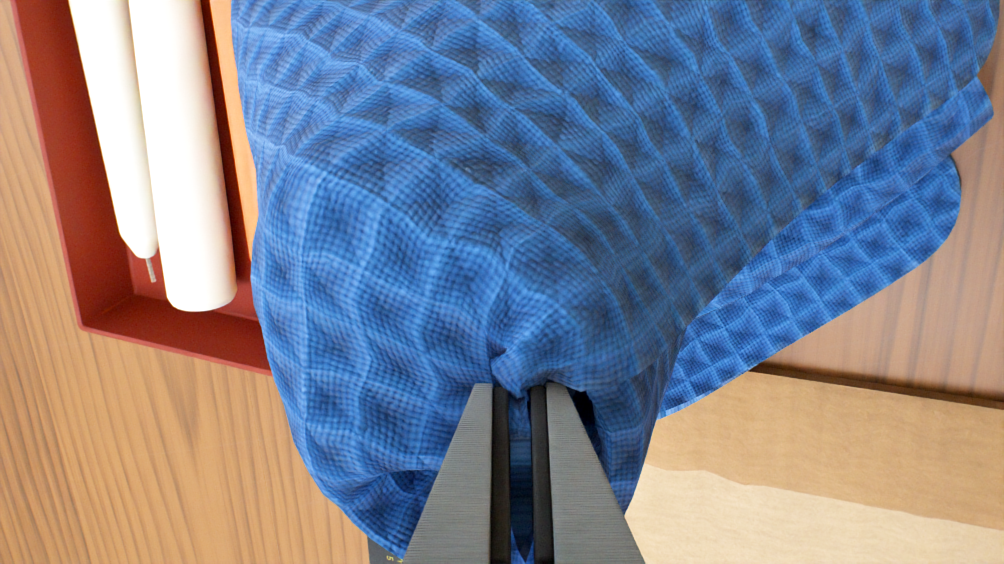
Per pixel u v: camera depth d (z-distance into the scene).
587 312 0.122
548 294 0.122
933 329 0.255
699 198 0.156
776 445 0.278
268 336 0.140
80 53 0.298
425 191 0.127
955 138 0.217
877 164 0.222
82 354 0.381
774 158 0.170
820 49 0.177
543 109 0.142
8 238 0.370
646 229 0.145
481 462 0.115
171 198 0.299
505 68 0.144
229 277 0.317
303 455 0.142
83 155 0.320
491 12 0.150
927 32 0.191
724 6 0.165
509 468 0.126
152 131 0.292
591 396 0.131
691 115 0.159
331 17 0.163
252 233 0.302
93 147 0.324
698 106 0.160
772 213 0.168
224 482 0.381
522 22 0.149
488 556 0.103
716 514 0.294
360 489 0.146
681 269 0.148
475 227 0.125
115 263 0.342
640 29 0.156
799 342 0.270
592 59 0.150
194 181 0.298
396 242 0.125
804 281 0.259
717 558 0.301
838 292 0.256
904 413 0.261
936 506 0.267
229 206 0.321
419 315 0.127
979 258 0.243
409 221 0.125
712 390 0.269
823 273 0.256
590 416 0.176
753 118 0.167
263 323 0.140
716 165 0.161
